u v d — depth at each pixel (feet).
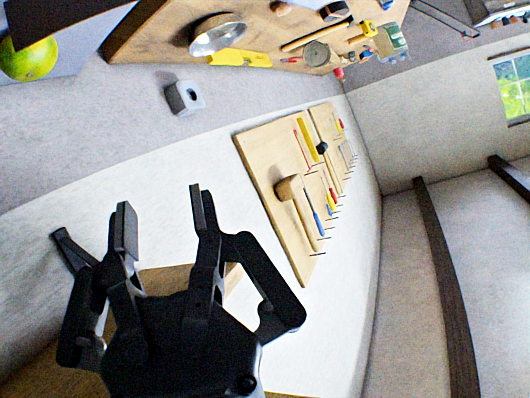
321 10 2.235
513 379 2.737
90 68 1.479
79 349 0.365
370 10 2.672
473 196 8.431
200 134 2.315
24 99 1.085
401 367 4.298
